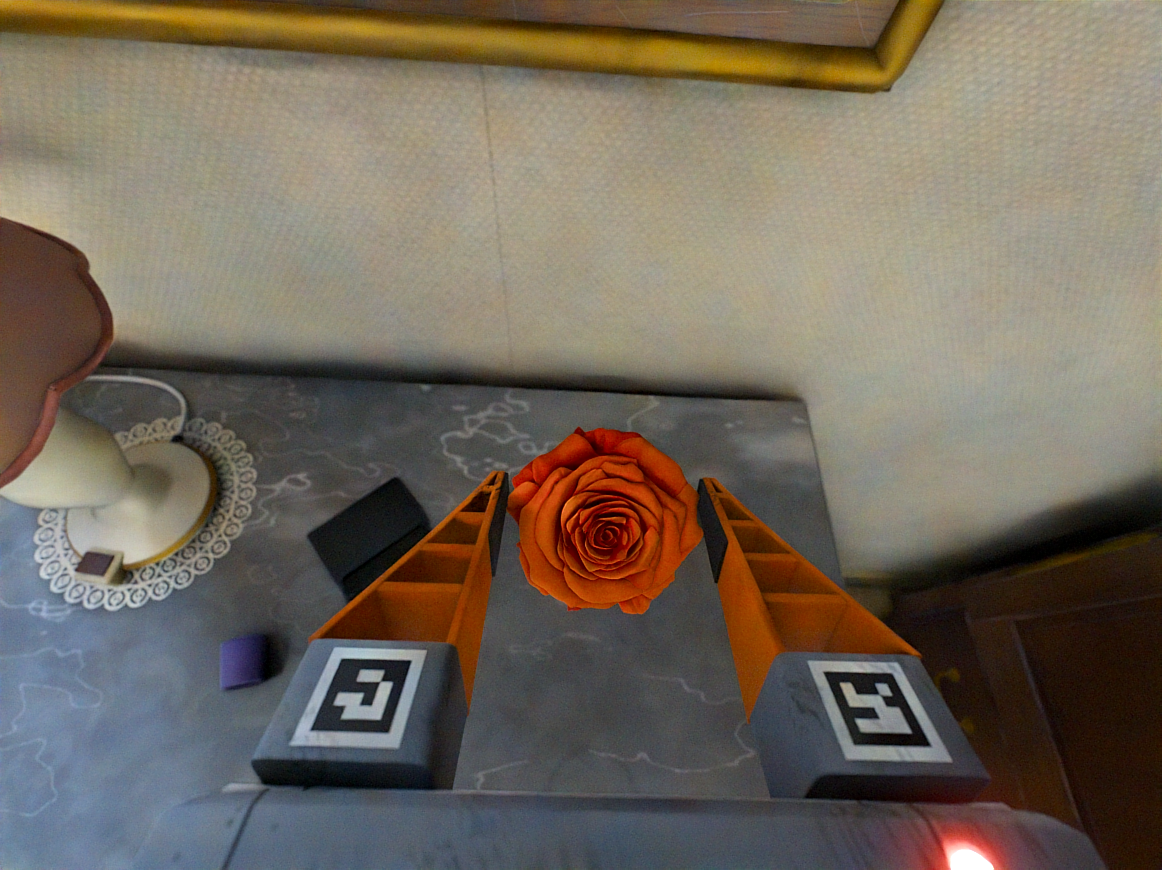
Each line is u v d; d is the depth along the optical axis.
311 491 0.425
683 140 0.284
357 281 0.389
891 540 0.967
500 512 0.148
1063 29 0.232
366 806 0.070
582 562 0.150
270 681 0.359
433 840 0.067
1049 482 0.700
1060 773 0.747
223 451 0.436
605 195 0.317
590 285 0.387
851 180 0.303
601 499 0.160
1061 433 0.574
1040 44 0.238
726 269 0.369
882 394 0.512
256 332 0.449
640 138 0.284
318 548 0.400
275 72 0.258
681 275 0.375
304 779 0.085
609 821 0.070
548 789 0.339
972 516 0.833
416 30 0.216
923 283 0.375
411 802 0.071
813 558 0.422
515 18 0.218
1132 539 0.664
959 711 0.966
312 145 0.292
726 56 0.222
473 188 0.315
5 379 0.219
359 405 0.465
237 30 0.216
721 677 0.377
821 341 0.439
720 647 0.386
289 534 0.408
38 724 0.340
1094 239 0.336
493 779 0.340
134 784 0.328
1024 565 0.851
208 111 0.276
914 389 0.502
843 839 0.069
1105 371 0.467
